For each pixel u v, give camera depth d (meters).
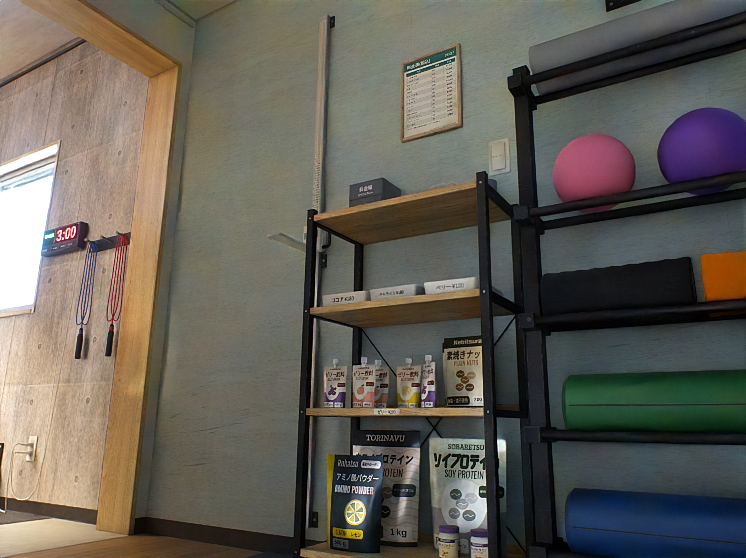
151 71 2.872
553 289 1.423
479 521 1.556
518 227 1.783
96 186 3.116
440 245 1.942
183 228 2.661
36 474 2.847
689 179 1.333
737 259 1.242
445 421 1.800
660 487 1.464
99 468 2.610
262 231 2.391
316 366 2.082
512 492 1.650
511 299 1.773
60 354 2.958
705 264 1.267
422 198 1.664
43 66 3.742
